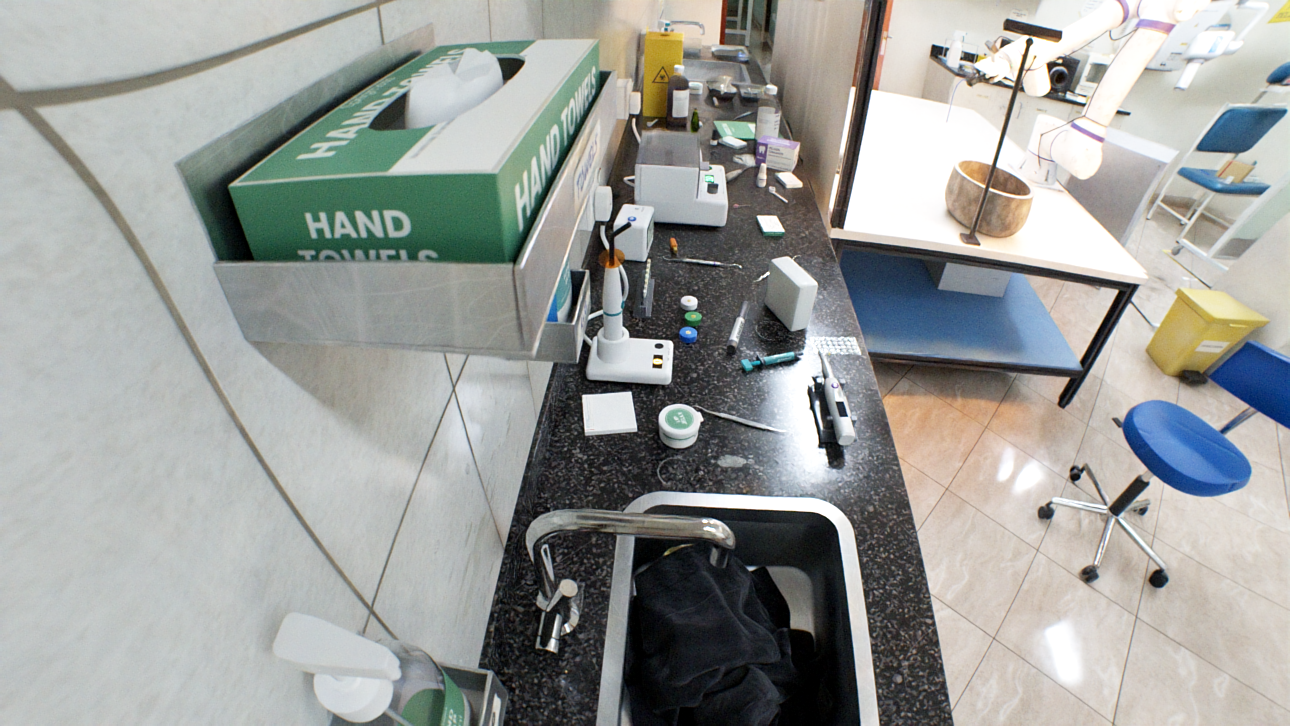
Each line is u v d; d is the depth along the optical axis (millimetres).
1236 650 1371
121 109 136
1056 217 1978
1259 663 1350
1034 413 2135
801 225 1360
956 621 1483
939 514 1777
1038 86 1749
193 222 167
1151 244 3523
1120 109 3295
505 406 627
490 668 546
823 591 791
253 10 178
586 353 989
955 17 3487
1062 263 1696
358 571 304
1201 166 3962
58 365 125
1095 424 2088
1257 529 1685
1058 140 2016
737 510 769
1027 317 2246
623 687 729
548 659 600
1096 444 2002
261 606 210
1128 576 1546
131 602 147
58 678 131
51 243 123
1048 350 2080
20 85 117
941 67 3531
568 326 583
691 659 670
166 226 155
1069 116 3382
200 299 175
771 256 1245
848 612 652
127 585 145
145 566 151
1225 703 1269
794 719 678
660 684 666
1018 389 2243
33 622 125
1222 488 1233
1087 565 1588
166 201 154
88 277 131
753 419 888
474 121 208
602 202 933
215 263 179
